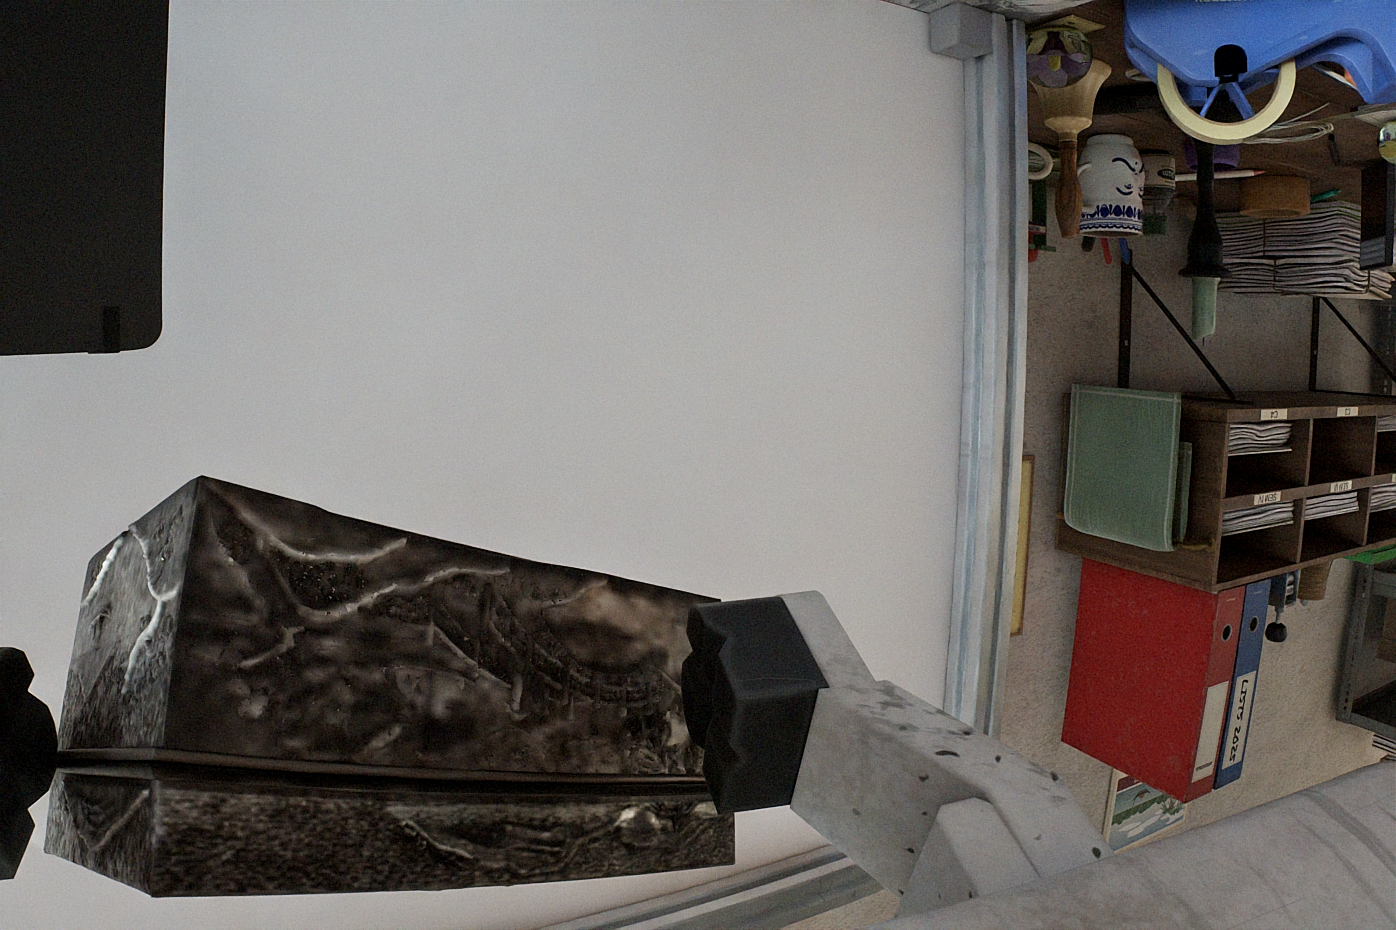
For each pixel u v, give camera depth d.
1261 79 0.543
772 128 0.483
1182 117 0.559
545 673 0.094
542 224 0.429
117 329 0.273
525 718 0.090
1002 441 0.552
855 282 0.521
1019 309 0.547
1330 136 0.878
